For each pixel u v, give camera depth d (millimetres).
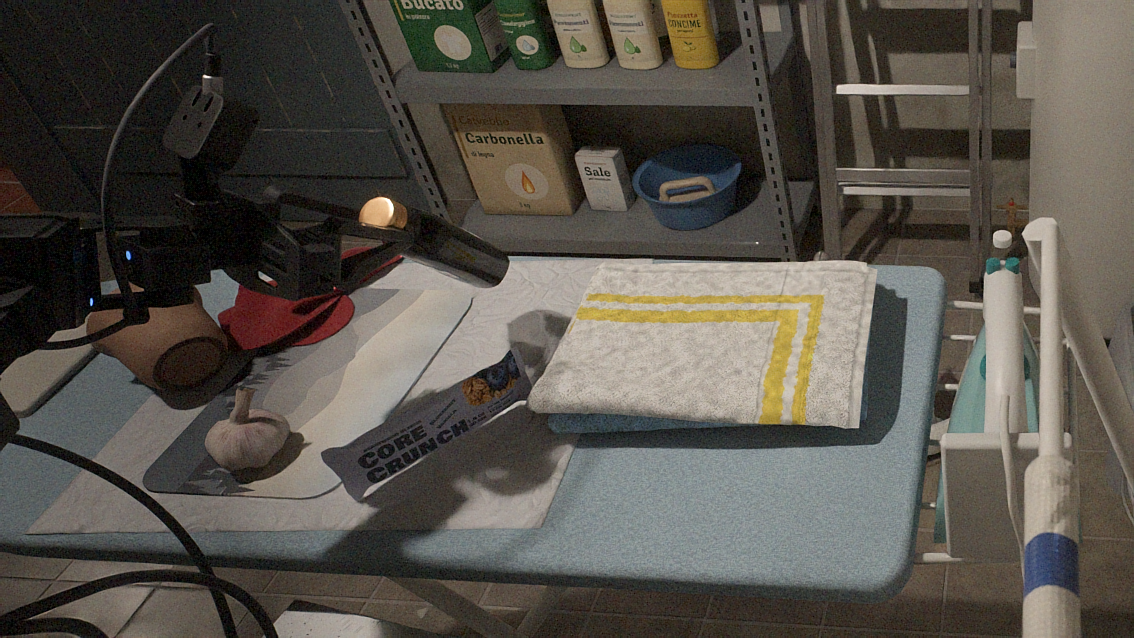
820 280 906
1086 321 373
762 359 823
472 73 2184
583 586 732
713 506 760
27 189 2701
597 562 724
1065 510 249
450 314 954
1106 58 1690
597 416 817
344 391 873
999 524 701
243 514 769
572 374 800
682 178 2525
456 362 903
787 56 2234
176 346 843
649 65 2157
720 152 2488
